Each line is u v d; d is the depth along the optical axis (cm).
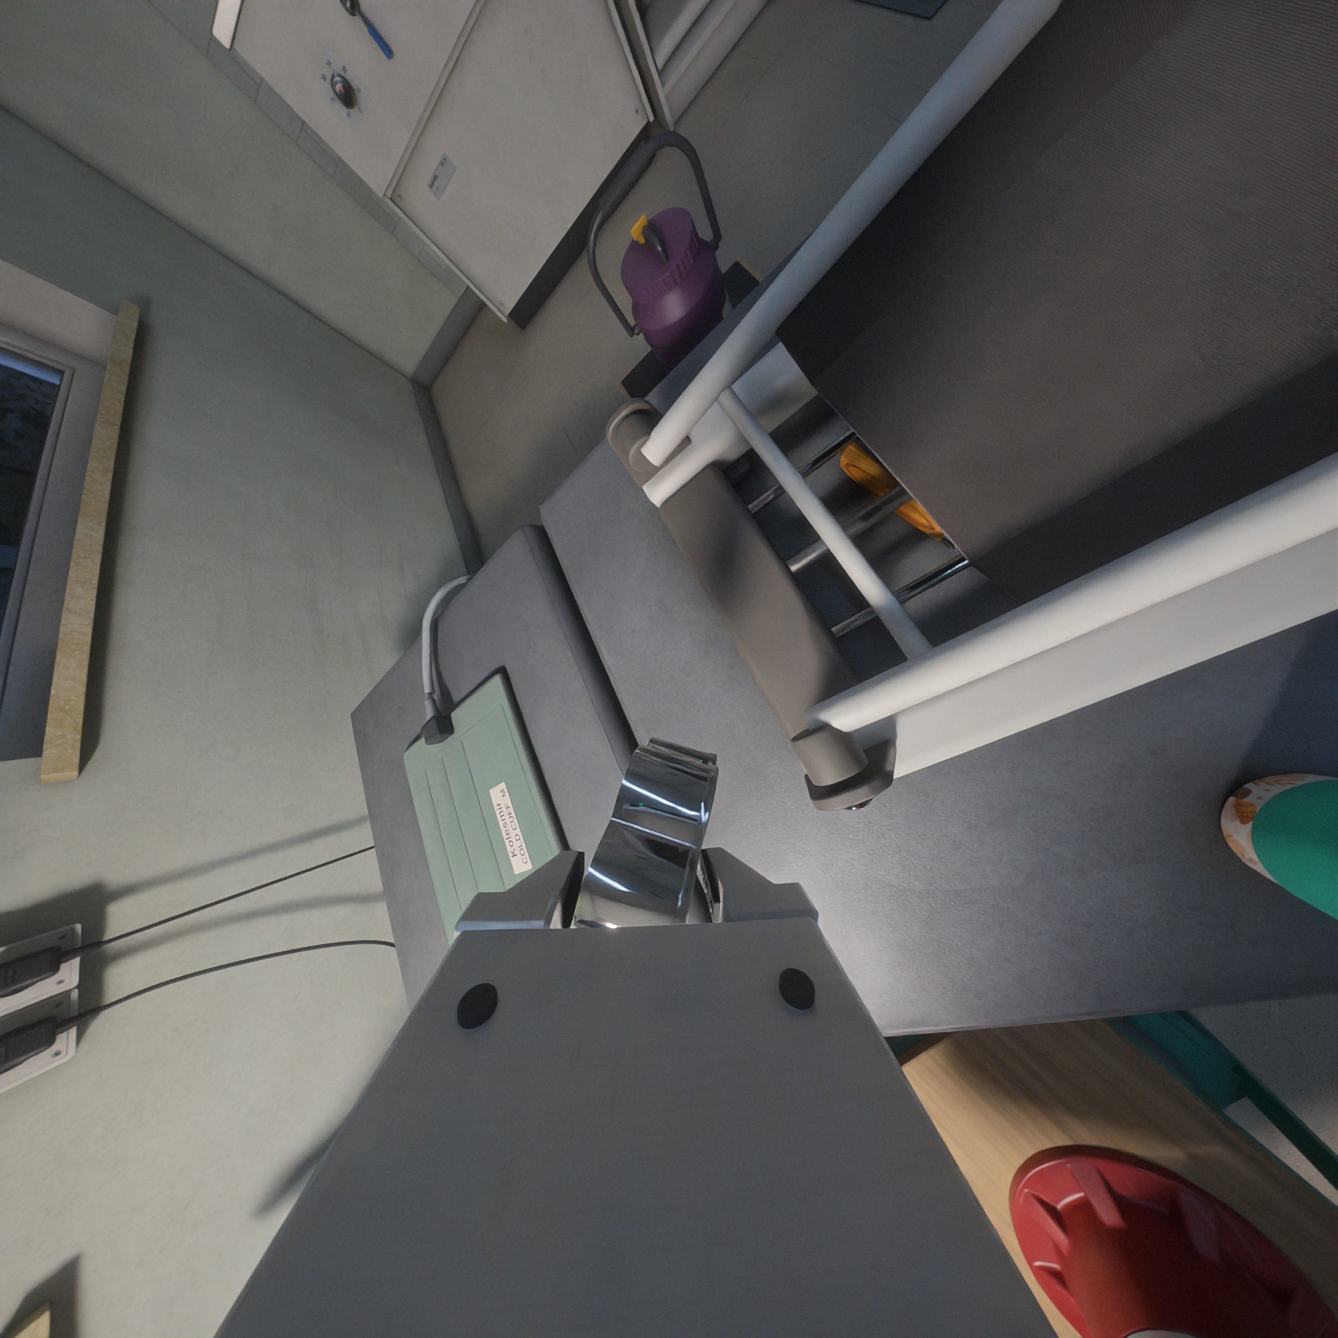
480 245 118.1
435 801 49.5
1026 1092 32.2
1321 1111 45.2
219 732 62.6
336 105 82.4
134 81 89.6
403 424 156.6
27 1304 30.3
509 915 7.7
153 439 76.7
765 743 28.9
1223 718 17.1
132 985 43.4
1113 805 18.9
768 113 98.2
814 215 89.9
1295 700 16.0
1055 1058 31.4
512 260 125.2
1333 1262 23.2
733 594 26.1
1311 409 9.4
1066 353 13.0
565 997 5.5
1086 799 19.5
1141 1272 24.6
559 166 109.7
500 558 47.4
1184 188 11.0
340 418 127.5
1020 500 14.1
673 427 21.3
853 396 17.8
